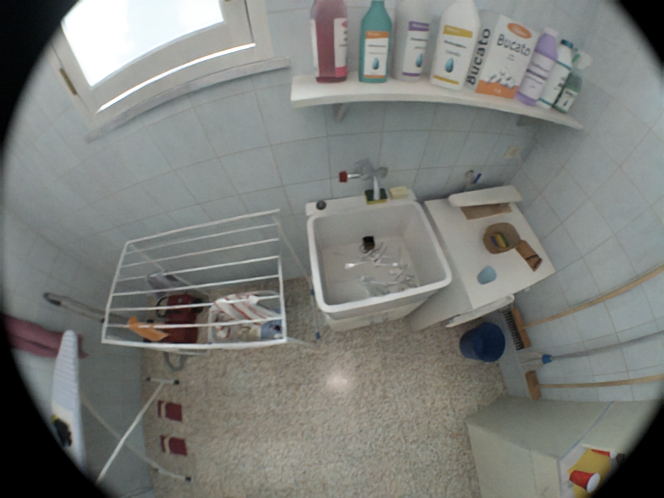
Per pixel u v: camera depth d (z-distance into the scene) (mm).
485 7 316
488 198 848
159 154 525
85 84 226
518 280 731
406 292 695
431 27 386
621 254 419
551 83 409
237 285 1568
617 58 223
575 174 601
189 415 968
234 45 353
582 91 436
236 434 951
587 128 479
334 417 1077
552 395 686
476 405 1060
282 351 1320
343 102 389
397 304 827
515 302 1084
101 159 428
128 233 768
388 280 988
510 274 749
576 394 532
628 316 362
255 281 1558
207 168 642
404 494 732
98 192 517
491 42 317
